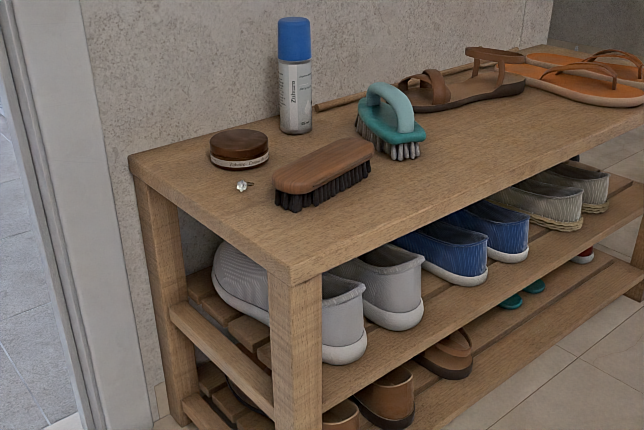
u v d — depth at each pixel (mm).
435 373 1005
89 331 868
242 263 852
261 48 896
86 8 725
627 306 1289
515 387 1088
